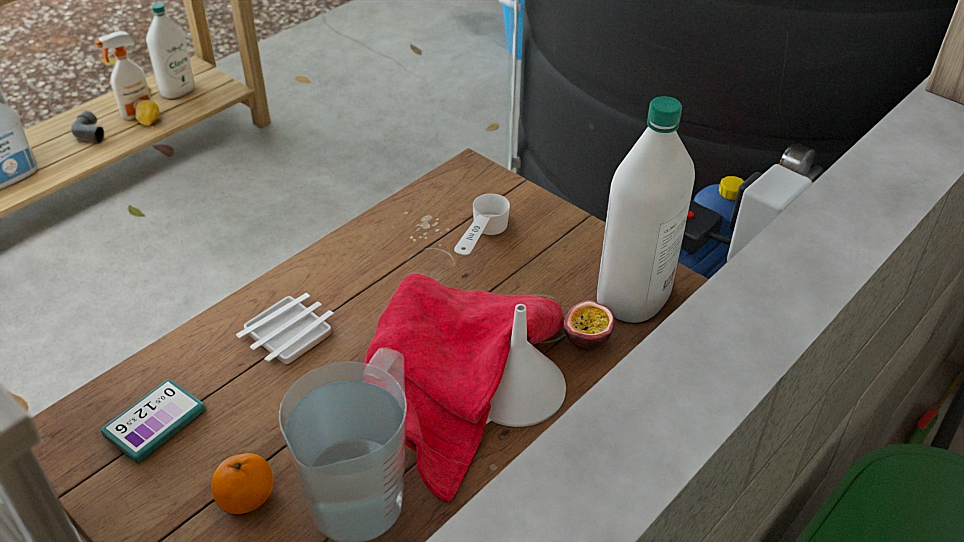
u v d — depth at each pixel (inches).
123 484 36.91
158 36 103.43
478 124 115.53
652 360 34.24
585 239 48.36
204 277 94.38
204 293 92.67
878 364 52.47
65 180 96.96
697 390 33.22
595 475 30.48
